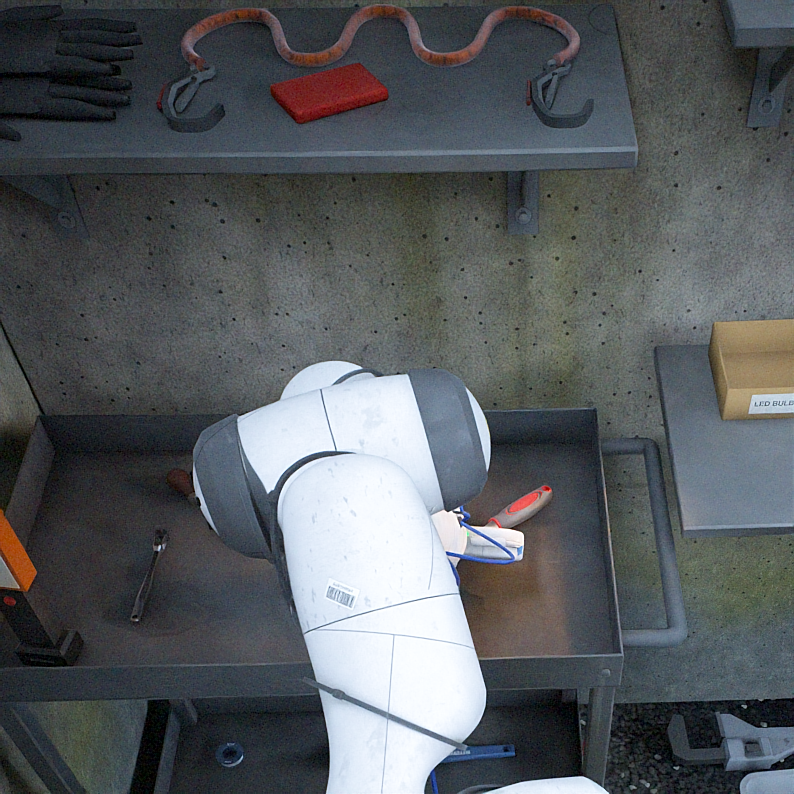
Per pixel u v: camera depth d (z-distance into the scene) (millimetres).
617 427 1649
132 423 1485
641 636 1274
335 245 1395
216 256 1404
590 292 1459
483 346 1524
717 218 1380
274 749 2012
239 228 1374
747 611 2022
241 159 1007
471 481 765
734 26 994
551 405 1611
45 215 1356
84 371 1544
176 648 1319
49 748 1392
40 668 1225
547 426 1506
